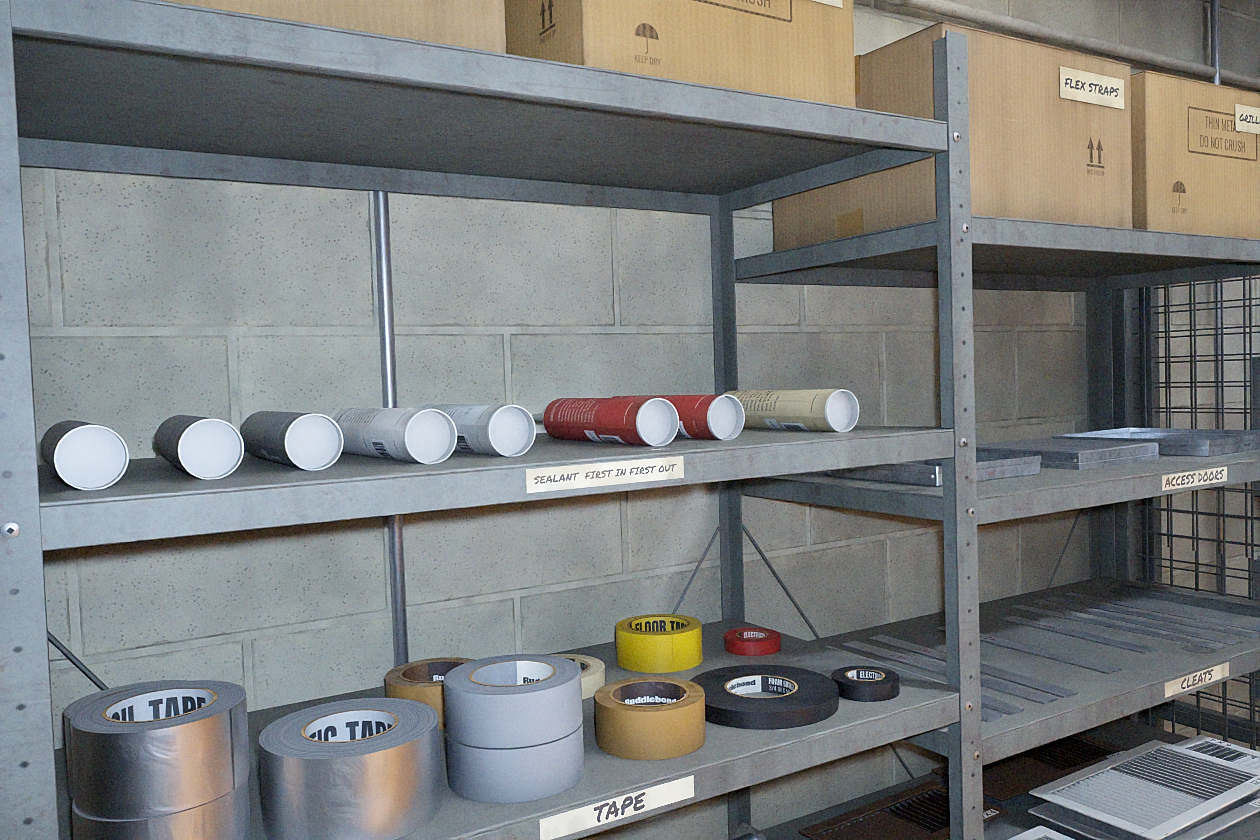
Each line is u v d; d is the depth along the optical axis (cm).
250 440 95.0
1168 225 141.8
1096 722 124.2
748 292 153.6
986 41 120.2
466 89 79.9
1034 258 155.4
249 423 97.0
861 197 128.5
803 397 114.0
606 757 95.7
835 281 158.4
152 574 110.5
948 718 110.0
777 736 99.7
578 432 108.4
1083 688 129.3
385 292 121.5
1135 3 204.9
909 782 168.3
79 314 106.4
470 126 102.4
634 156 118.7
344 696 117.5
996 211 121.6
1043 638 153.6
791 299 158.1
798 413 114.0
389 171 120.3
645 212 143.5
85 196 106.5
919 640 154.9
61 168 102.4
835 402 112.0
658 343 145.0
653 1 96.0
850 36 110.8
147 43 67.2
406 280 125.1
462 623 129.8
